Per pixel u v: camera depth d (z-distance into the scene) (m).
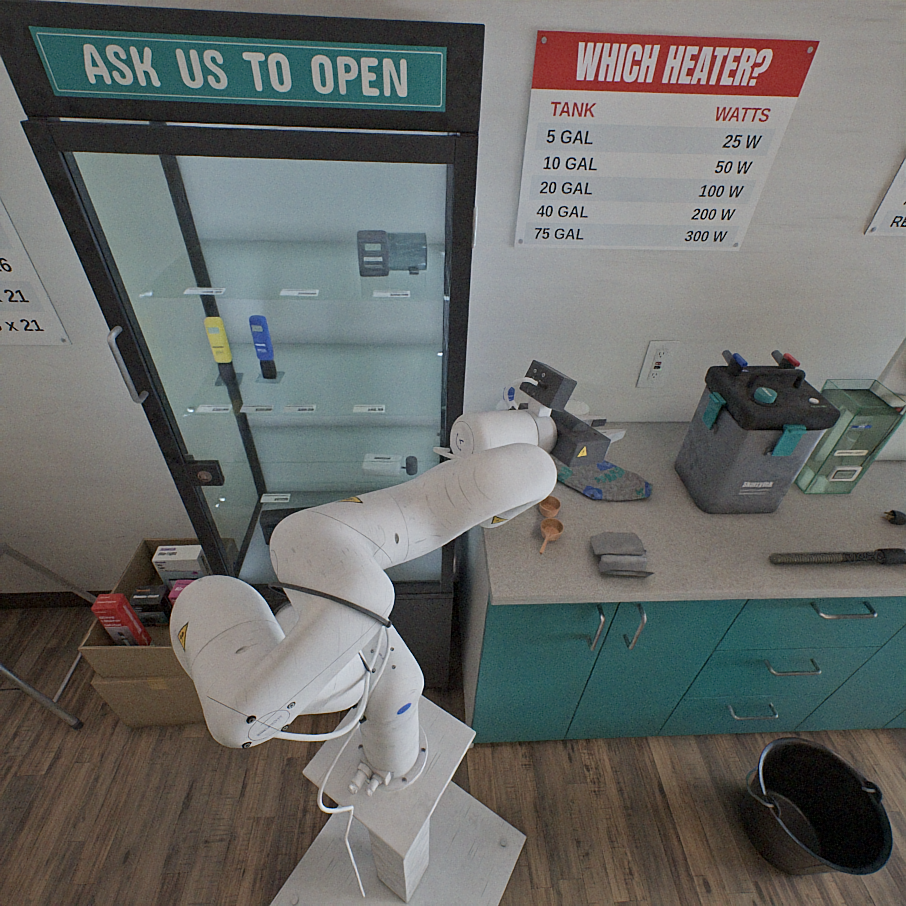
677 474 1.392
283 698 0.431
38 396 1.423
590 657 1.298
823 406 1.104
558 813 1.539
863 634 1.291
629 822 1.528
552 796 1.572
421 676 0.722
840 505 1.319
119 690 1.532
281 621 0.666
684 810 1.557
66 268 1.210
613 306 1.341
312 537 0.472
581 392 1.507
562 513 1.262
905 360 1.257
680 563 1.153
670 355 1.438
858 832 1.388
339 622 0.432
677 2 0.964
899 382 1.298
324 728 1.702
